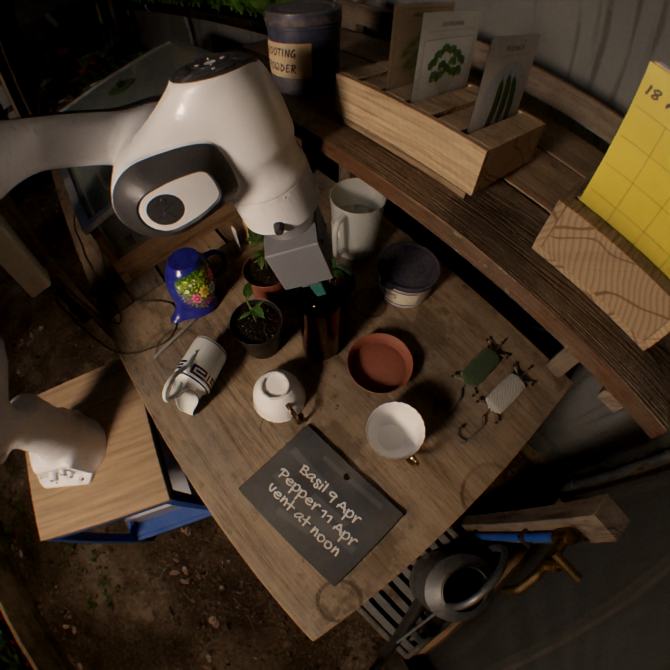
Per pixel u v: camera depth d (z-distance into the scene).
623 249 0.195
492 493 1.233
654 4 0.200
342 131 0.334
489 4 0.429
